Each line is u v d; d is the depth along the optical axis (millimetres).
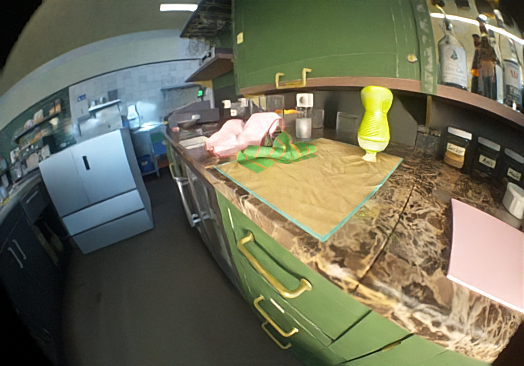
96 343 301
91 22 738
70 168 765
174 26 2033
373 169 308
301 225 180
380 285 103
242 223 342
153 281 912
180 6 1402
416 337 80
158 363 393
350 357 179
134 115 2214
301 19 455
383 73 348
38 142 909
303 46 506
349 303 154
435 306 67
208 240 940
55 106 1147
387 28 276
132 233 1287
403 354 90
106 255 1021
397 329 101
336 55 430
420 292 84
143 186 1715
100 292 675
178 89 2794
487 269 60
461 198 183
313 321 246
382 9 251
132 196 1225
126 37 1652
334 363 235
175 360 446
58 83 1076
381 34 298
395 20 243
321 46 455
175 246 1257
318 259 145
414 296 84
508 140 163
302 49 514
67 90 1292
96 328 403
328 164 339
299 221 187
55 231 781
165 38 2188
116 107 2134
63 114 1390
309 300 231
